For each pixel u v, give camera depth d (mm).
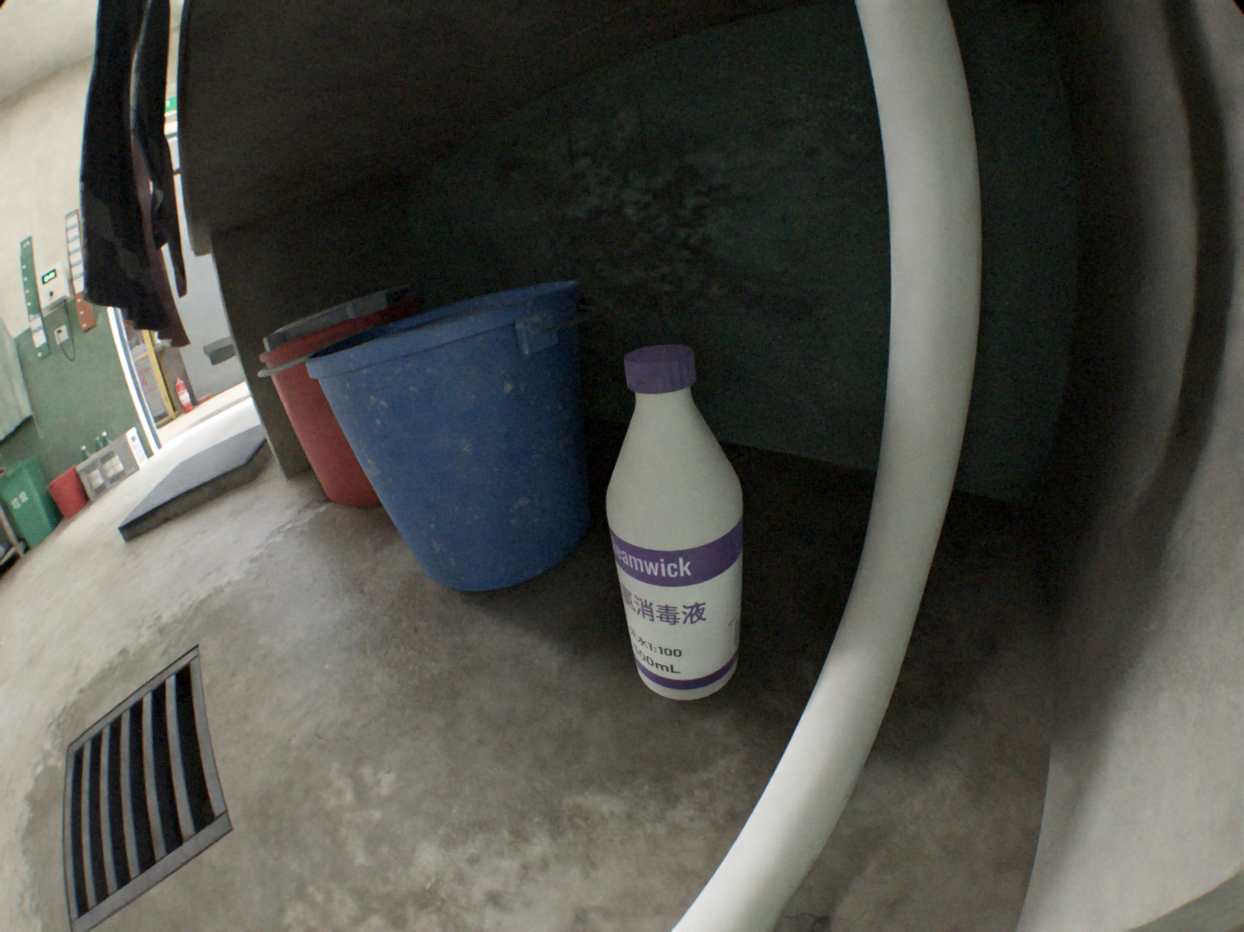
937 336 135
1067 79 129
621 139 474
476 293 808
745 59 331
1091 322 210
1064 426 278
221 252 545
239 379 4347
